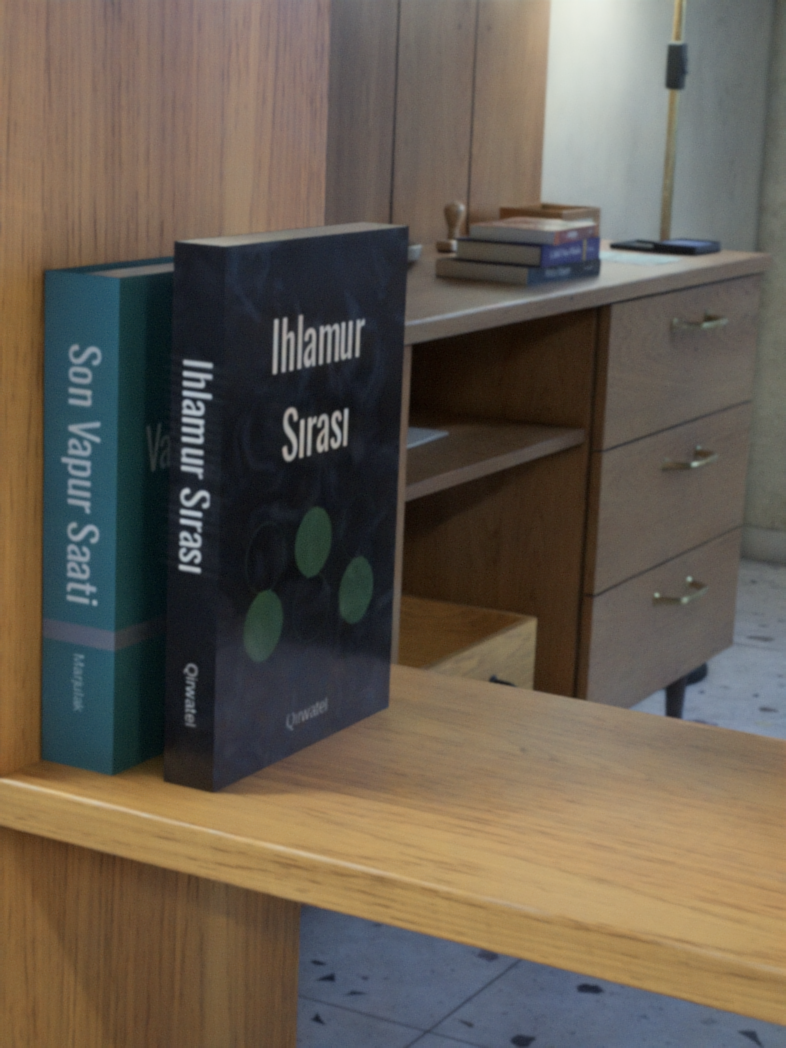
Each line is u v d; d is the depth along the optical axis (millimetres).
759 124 4652
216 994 1031
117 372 832
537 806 852
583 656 3086
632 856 803
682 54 3722
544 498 3061
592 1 3839
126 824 831
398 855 795
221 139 936
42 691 877
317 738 918
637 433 3117
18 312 832
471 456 2778
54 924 909
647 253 3393
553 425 3029
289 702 894
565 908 752
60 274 838
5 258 821
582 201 3919
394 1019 2511
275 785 864
